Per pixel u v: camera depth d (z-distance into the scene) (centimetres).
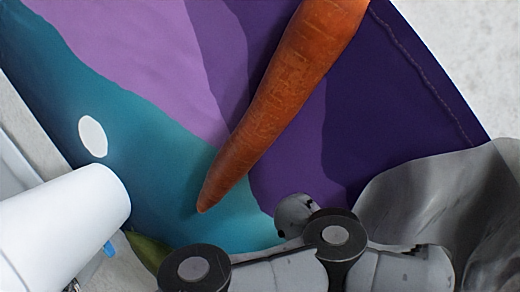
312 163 18.3
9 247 16.4
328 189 18.5
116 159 25.5
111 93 22.8
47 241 18.5
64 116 26.5
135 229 28.4
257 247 22.7
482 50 12.6
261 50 16.9
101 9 20.3
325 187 18.6
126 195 26.2
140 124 22.8
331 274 5.8
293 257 5.8
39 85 26.6
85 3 20.7
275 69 14.5
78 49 22.6
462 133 14.3
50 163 31.1
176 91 20.3
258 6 16.0
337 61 15.5
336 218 6.7
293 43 13.4
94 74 22.8
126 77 21.6
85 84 23.7
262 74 17.5
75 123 26.1
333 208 9.8
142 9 18.9
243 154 17.3
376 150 16.5
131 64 21.0
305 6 12.7
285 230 10.0
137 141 23.6
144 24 19.3
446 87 13.8
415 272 5.2
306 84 14.3
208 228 24.0
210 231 24.1
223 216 22.8
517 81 12.4
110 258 33.2
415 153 15.6
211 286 5.3
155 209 25.8
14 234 17.1
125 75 21.6
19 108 30.1
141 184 25.3
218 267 5.7
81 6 20.9
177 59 19.3
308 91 14.8
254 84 17.9
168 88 20.4
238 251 23.7
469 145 14.3
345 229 6.3
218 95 19.1
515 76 12.4
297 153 18.5
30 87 27.4
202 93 19.5
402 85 14.7
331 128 17.0
